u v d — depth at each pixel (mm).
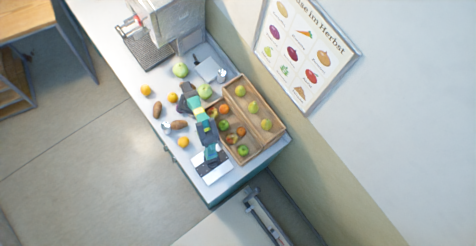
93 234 2677
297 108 1742
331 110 1475
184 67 2072
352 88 1260
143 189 2807
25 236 2619
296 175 2376
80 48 3095
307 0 1162
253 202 2543
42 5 2094
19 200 2689
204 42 2219
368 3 963
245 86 1968
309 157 1988
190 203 2811
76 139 2868
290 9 1293
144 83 2104
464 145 957
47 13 2082
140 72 2122
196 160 1985
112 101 2987
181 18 1810
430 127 1038
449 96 907
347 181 1752
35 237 2626
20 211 2667
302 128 1834
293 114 1825
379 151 1351
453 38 795
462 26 757
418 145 1134
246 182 2901
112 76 3049
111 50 2144
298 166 2235
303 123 1787
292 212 2868
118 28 1852
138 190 2801
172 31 1859
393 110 1140
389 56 1014
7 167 2749
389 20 935
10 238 2498
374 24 990
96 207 2735
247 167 2020
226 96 1938
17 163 2766
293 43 1413
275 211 2857
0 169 2738
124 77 2103
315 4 1141
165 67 2146
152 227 2733
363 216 1837
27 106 2839
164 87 2109
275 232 2459
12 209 2664
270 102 1997
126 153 2875
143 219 2743
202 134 1594
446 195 1151
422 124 1061
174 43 2061
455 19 762
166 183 2837
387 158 1332
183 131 2044
